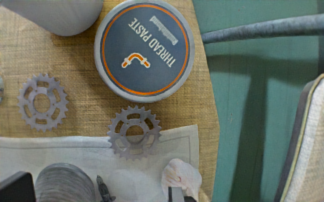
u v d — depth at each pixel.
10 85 0.256
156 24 0.218
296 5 0.320
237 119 0.531
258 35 0.352
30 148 0.274
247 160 0.487
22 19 0.246
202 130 0.331
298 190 0.181
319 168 0.178
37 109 0.271
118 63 0.216
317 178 0.180
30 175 0.115
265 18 0.409
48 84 0.270
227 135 0.577
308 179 0.177
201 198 0.352
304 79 0.323
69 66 0.273
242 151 0.508
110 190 0.312
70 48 0.269
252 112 0.472
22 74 0.258
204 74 0.318
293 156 0.199
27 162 0.276
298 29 0.259
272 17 0.388
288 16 0.344
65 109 0.276
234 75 0.540
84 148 0.293
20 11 0.108
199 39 0.309
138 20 0.213
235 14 0.516
